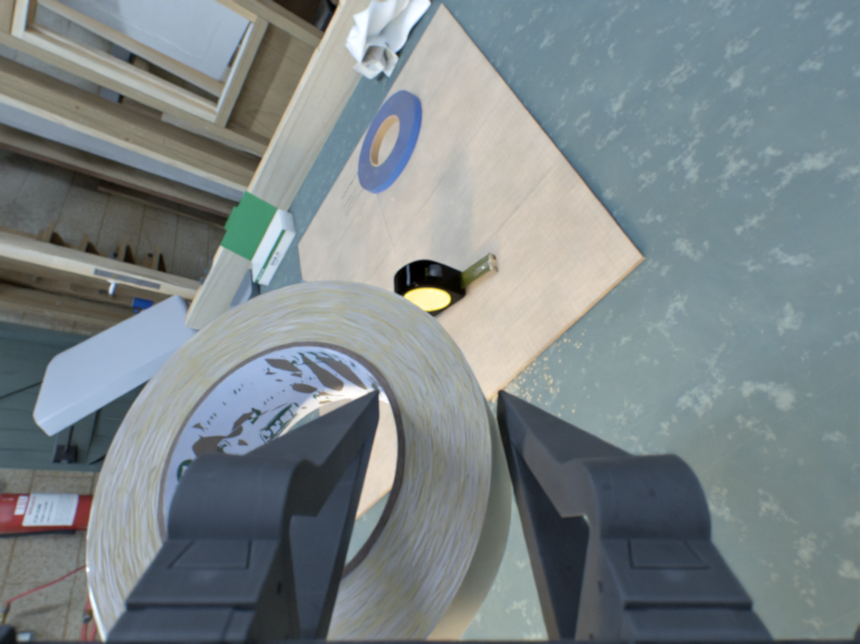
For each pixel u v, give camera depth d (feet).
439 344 0.521
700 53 1.218
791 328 0.932
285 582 0.285
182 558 0.263
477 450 0.458
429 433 0.477
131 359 5.337
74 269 6.348
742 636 0.228
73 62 6.291
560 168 1.479
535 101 1.668
